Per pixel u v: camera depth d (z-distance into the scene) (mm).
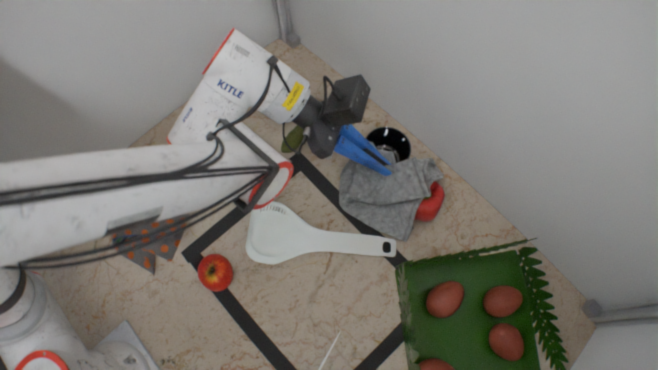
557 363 524
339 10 663
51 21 437
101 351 508
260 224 681
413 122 741
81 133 635
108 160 268
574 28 332
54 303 473
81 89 569
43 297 429
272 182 459
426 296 640
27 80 467
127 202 273
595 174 439
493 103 524
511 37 414
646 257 434
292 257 642
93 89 591
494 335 571
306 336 616
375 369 592
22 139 527
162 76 705
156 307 632
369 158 590
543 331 576
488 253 671
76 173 235
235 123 433
